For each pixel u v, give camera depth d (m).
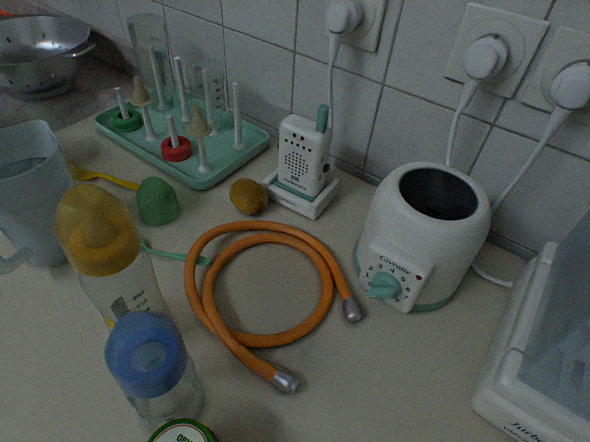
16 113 0.716
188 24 0.671
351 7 0.444
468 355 0.409
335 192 0.565
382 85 0.516
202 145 0.559
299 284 0.461
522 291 0.406
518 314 0.368
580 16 0.352
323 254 0.481
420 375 0.391
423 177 0.435
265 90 0.650
